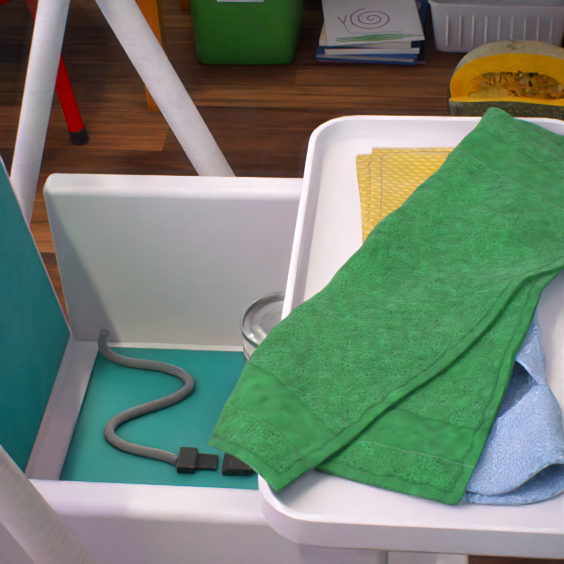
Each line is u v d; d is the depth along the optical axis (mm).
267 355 952
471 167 1118
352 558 920
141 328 1310
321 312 995
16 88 2644
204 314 1289
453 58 2648
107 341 1326
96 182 1216
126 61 2703
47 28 1146
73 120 2446
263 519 906
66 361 1291
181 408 1228
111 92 2614
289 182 1200
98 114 2555
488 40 2629
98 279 1275
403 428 911
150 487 930
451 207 1090
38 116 1207
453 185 1105
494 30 2611
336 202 1133
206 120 2520
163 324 1303
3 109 2586
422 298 1007
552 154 1131
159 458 1177
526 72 2307
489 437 905
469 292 1007
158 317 1298
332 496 883
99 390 1252
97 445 1198
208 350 1288
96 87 2632
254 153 2428
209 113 2538
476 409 921
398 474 884
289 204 1194
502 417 911
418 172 1145
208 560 938
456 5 2577
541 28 2593
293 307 1022
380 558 919
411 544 850
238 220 1212
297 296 1037
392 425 913
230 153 2432
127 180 1216
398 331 981
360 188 1138
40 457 1204
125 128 2513
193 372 1264
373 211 1099
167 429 1209
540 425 880
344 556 920
